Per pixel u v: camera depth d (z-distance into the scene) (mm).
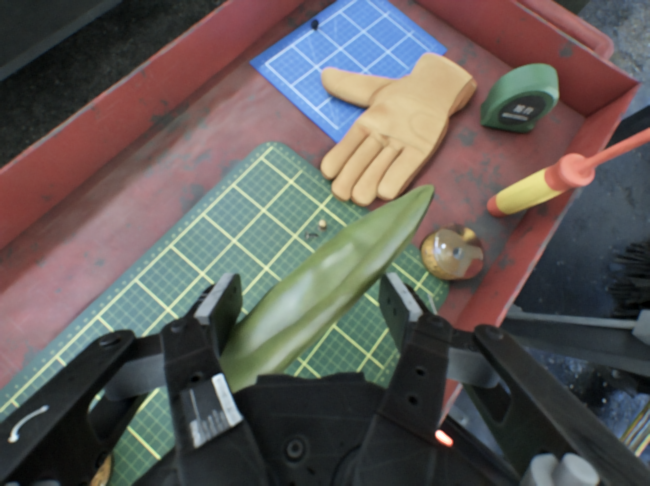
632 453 51
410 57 355
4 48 954
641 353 584
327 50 347
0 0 1001
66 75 1192
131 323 253
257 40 346
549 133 347
